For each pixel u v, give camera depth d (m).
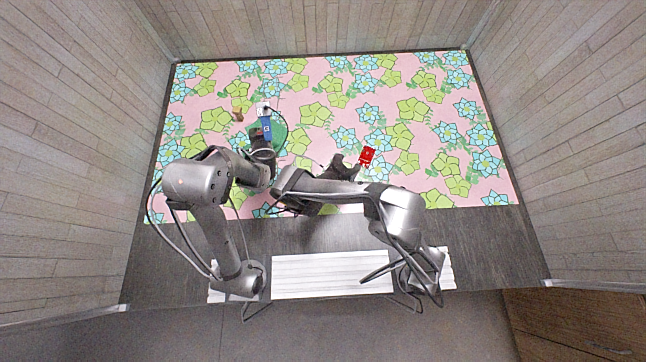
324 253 0.731
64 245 0.582
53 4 0.586
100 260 0.673
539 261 0.754
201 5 0.853
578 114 0.637
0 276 0.465
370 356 1.290
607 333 0.827
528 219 0.801
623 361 0.786
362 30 0.977
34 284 0.518
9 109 0.492
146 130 0.881
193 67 1.048
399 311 1.364
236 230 0.797
